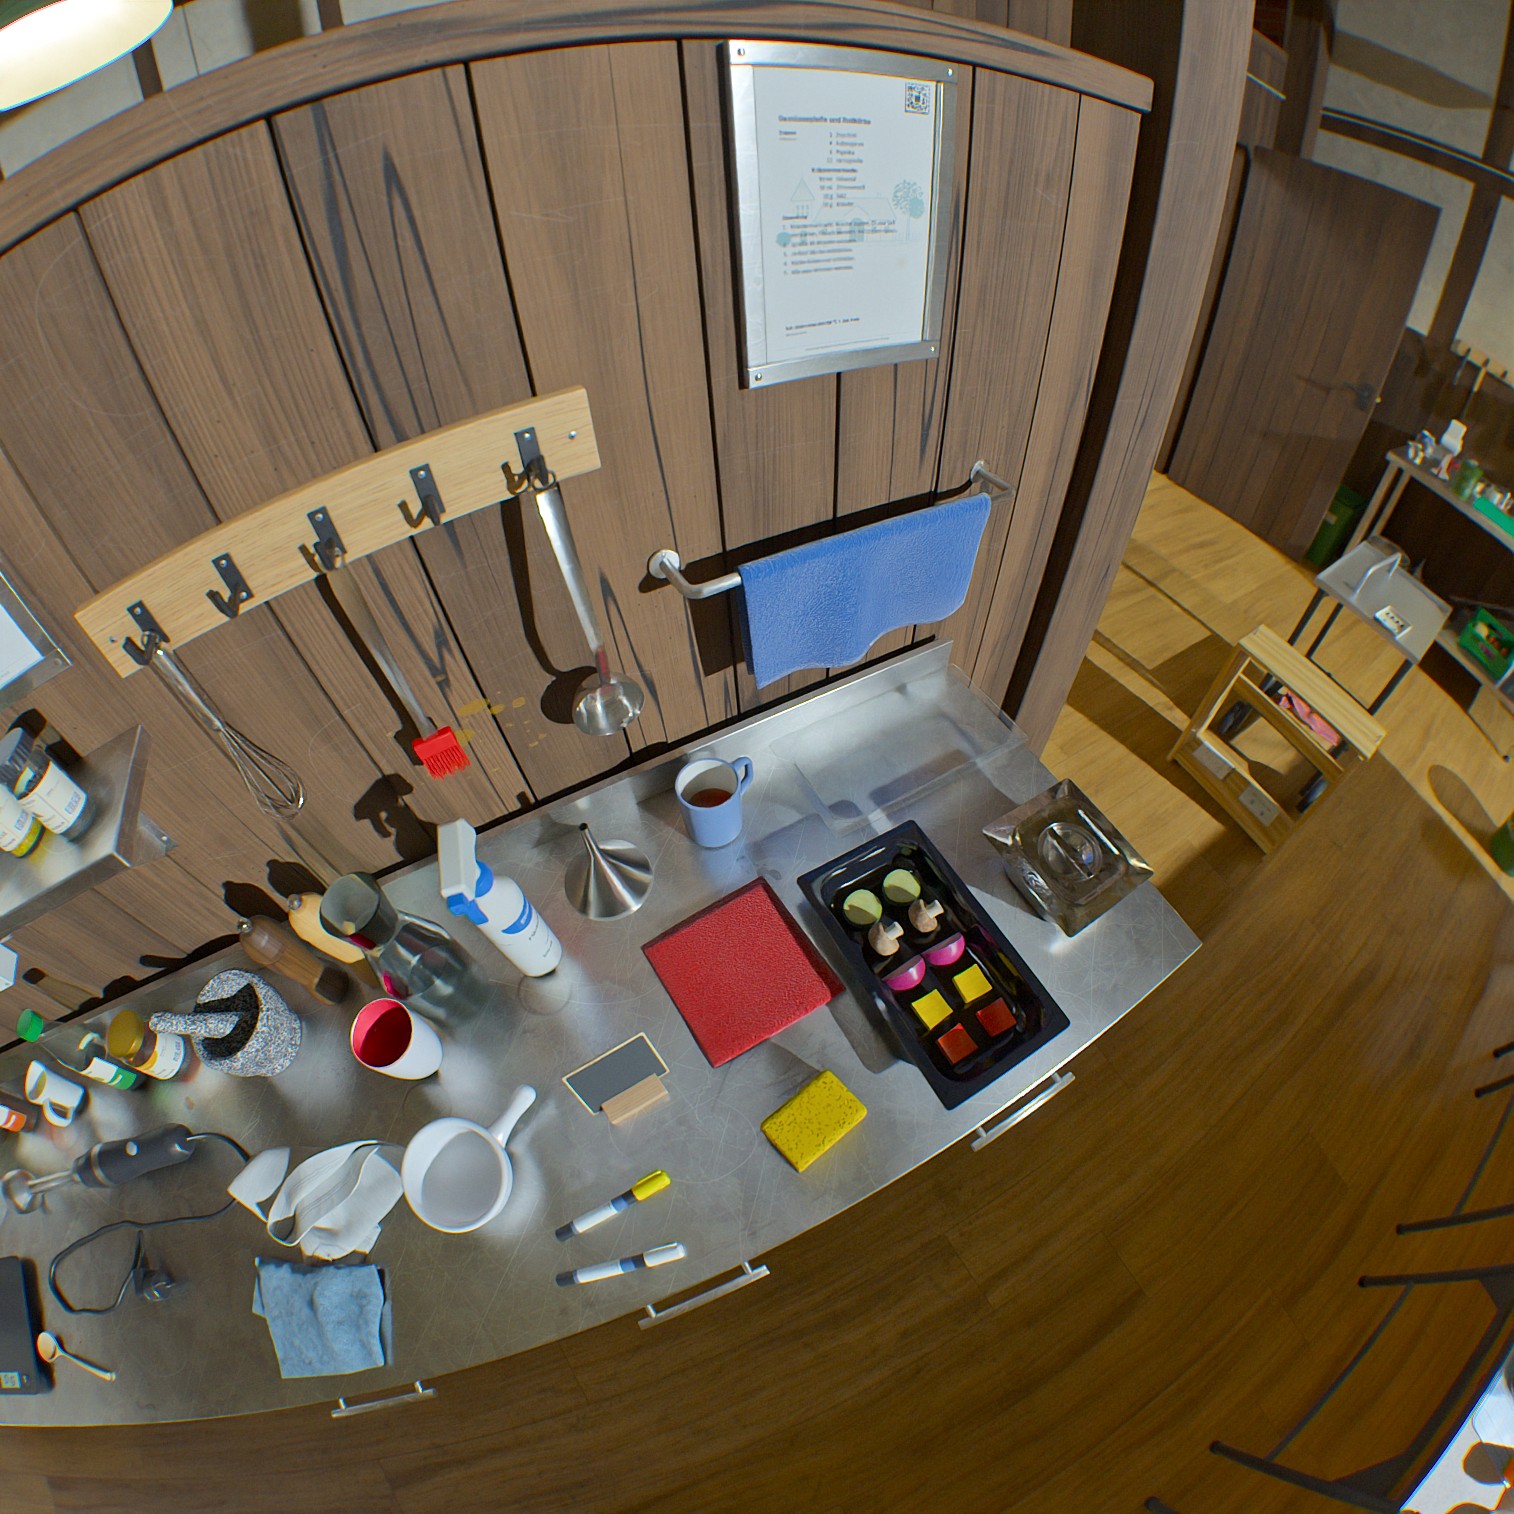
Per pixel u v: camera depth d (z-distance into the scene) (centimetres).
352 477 44.7
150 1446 67.1
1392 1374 69.2
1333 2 95.6
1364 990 140.0
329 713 60.4
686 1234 56.2
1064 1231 117.1
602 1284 52.7
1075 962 72.2
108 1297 42.1
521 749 78.0
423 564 56.6
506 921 63.3
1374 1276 86.0
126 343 28.3
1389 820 175.4
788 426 63.7
